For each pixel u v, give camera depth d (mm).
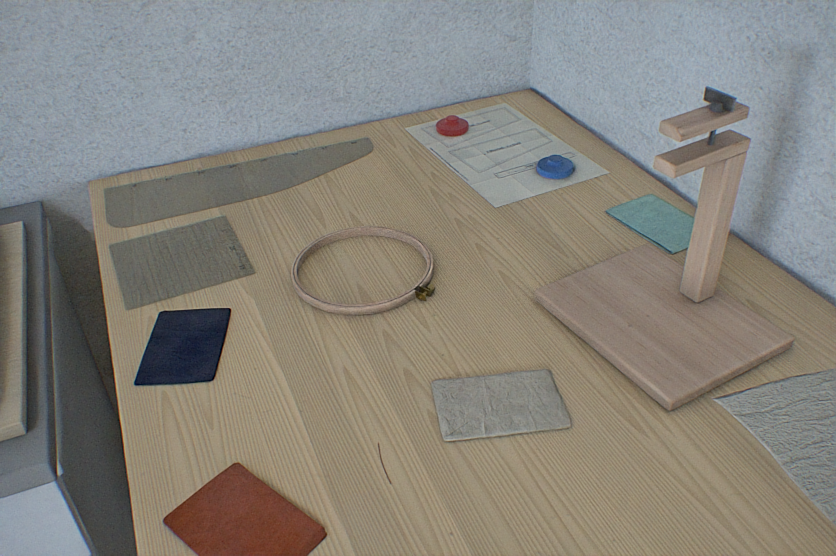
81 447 1038
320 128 1334
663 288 904
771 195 956
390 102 1358
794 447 728
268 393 813
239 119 1269
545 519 674
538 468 719
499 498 694
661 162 746
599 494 693
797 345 840
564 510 681
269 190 1160
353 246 1030
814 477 699
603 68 1217
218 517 686
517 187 1137
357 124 1357
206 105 1236
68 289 1317
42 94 1136
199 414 793
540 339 864
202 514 689
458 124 1287
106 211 1129
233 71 1223
